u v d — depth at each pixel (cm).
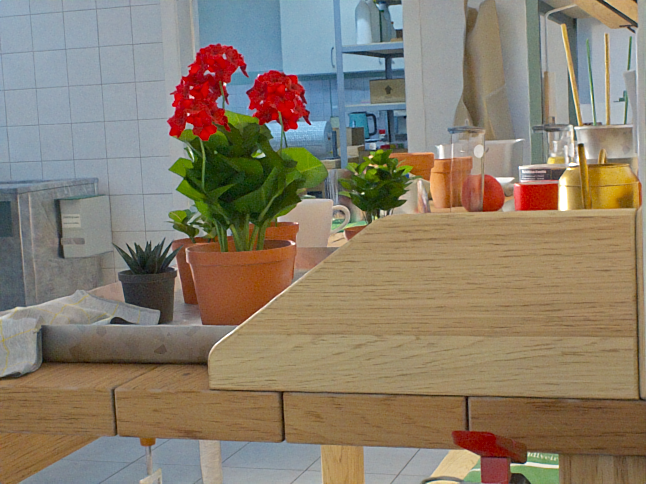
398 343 84.8
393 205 134.7
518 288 81.7
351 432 86.7
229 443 407.1
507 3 424.8
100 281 478.7
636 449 80.6
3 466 116.3
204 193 101.1
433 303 83.7
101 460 394.0
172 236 474.7
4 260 427.7
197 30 481.1
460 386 83.8
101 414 92.7
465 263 82.6
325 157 638.1
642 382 80.0
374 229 84.3
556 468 271.3
